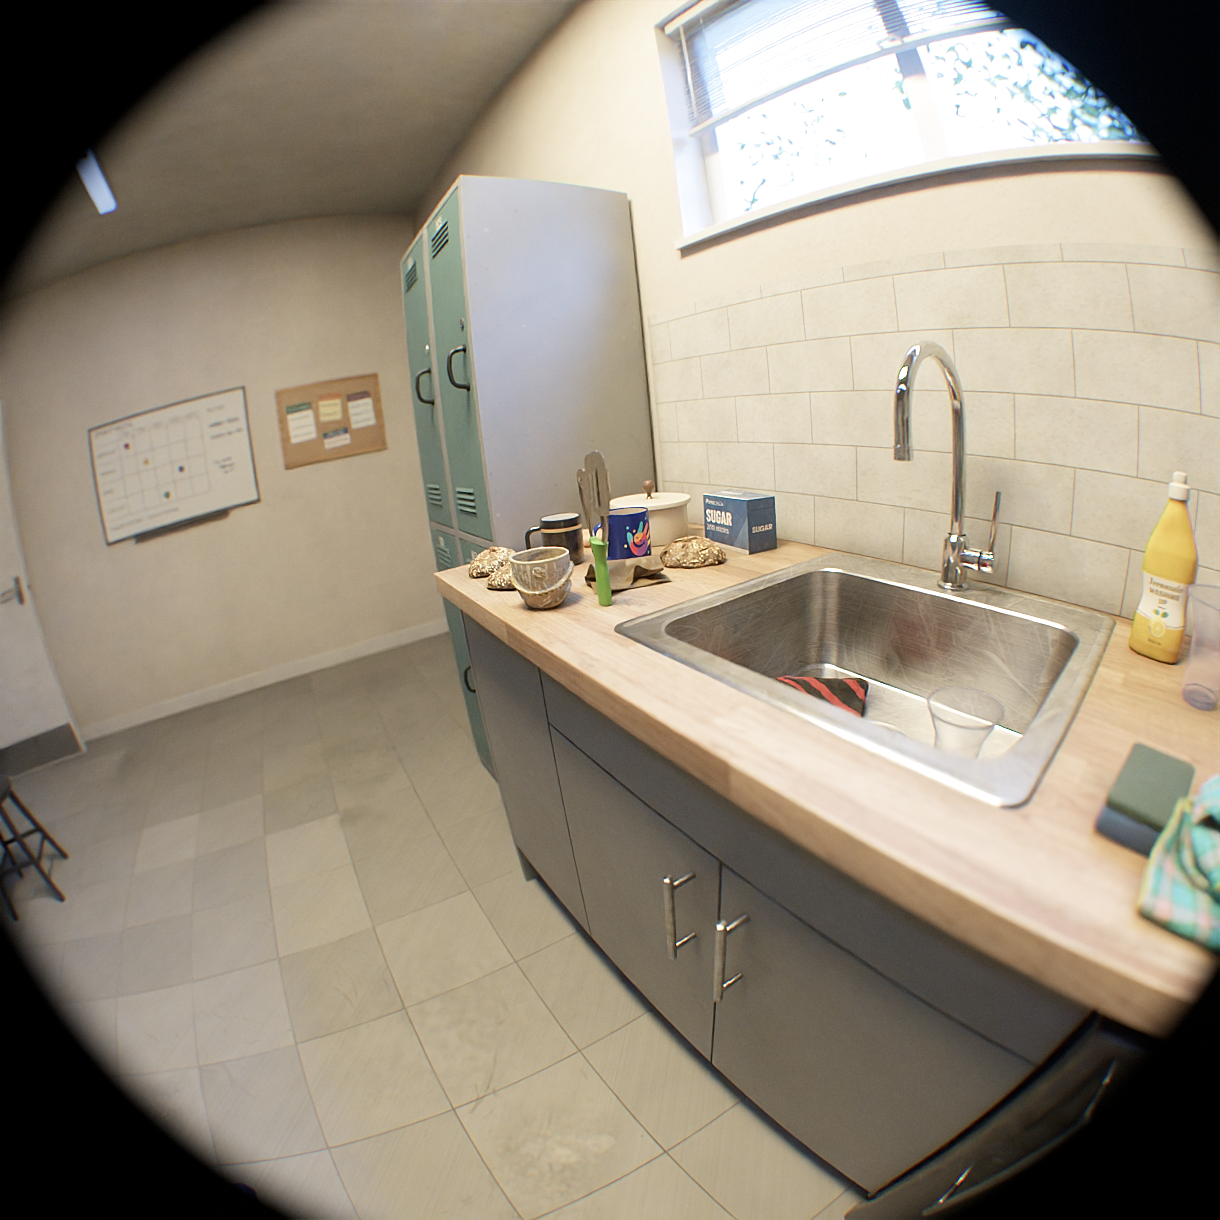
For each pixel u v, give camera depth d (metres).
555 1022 0.971
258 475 2.553
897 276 0.714
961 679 0.709
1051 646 0.580
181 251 1.904
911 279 0.696
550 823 1.031
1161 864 0.192
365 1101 0.726
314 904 1.289
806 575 0.886
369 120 1.503
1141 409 0.463
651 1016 0.974
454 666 2.894
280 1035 0.845
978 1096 0.276
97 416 1.888
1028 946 0.215
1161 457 0.457
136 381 1.986
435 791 1.844
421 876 1.433
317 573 2.876
